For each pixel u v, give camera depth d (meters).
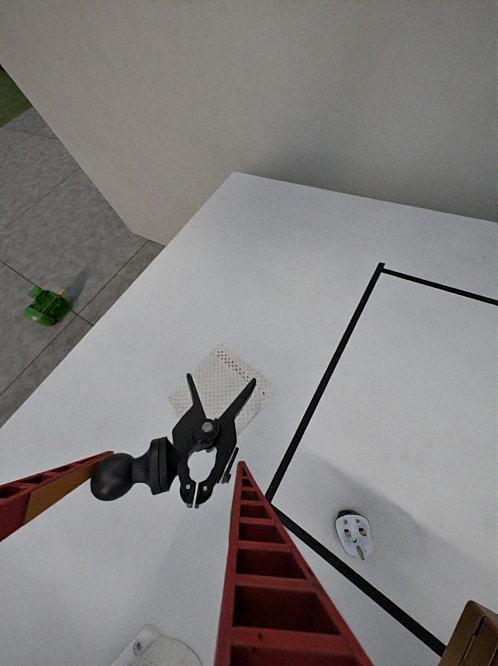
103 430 0.486
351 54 0.494
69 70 0.941
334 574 0.331
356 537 0.327
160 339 0.560
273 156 0.774
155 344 0.556
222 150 0.862
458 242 0.530
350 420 0.412
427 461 0.368
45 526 0.426
